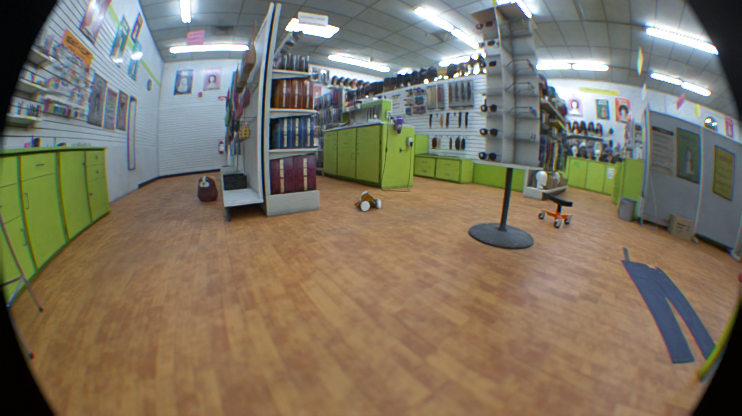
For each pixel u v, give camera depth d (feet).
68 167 2.382
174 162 17.604
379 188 10.846
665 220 4.759
